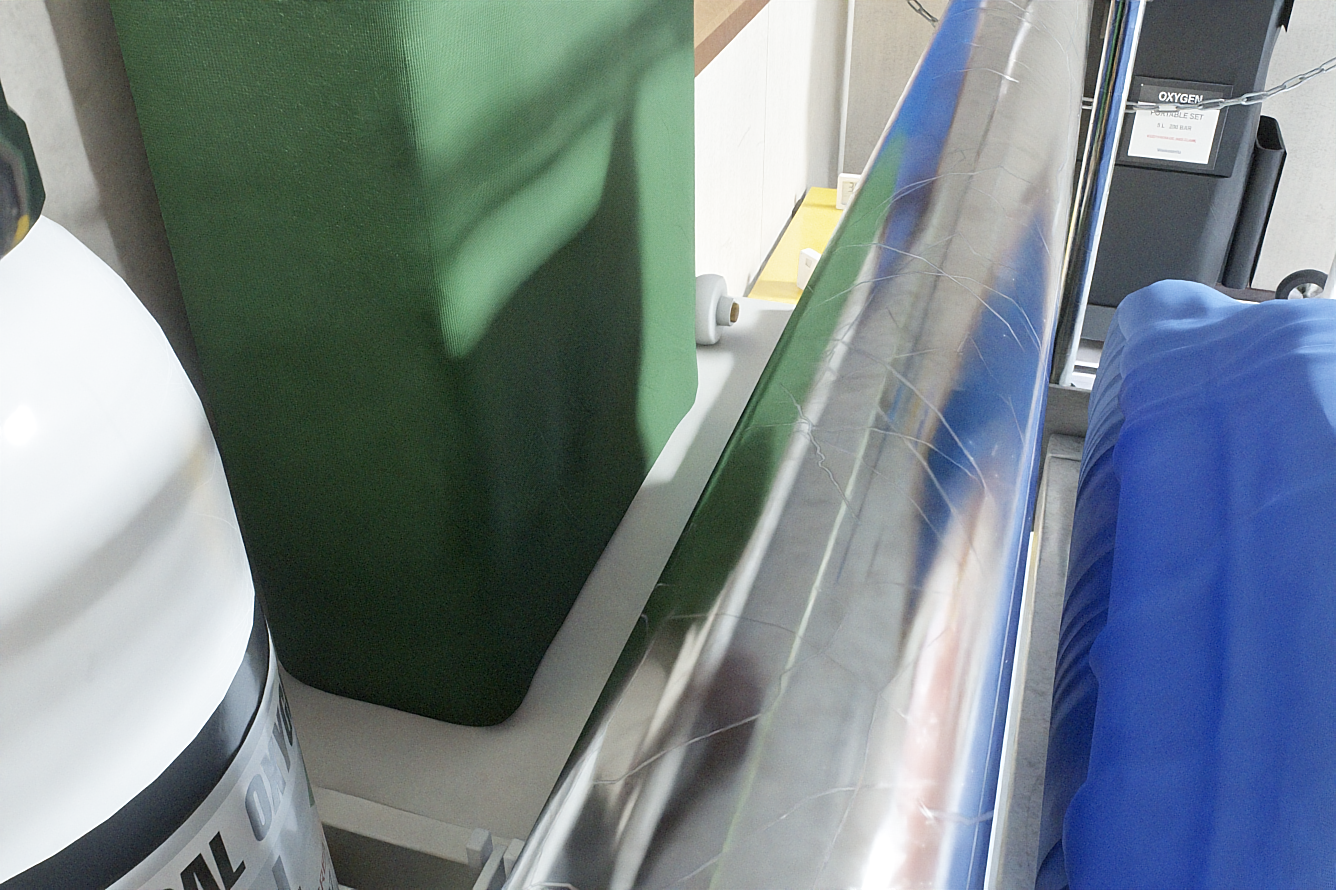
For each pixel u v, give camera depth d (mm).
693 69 639
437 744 536
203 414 253
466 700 528
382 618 516
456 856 461
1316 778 313
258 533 511
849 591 106
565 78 491
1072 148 227
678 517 669
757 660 99
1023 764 599
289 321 448
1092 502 608
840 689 97
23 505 194
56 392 203
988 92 216
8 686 196
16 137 207
